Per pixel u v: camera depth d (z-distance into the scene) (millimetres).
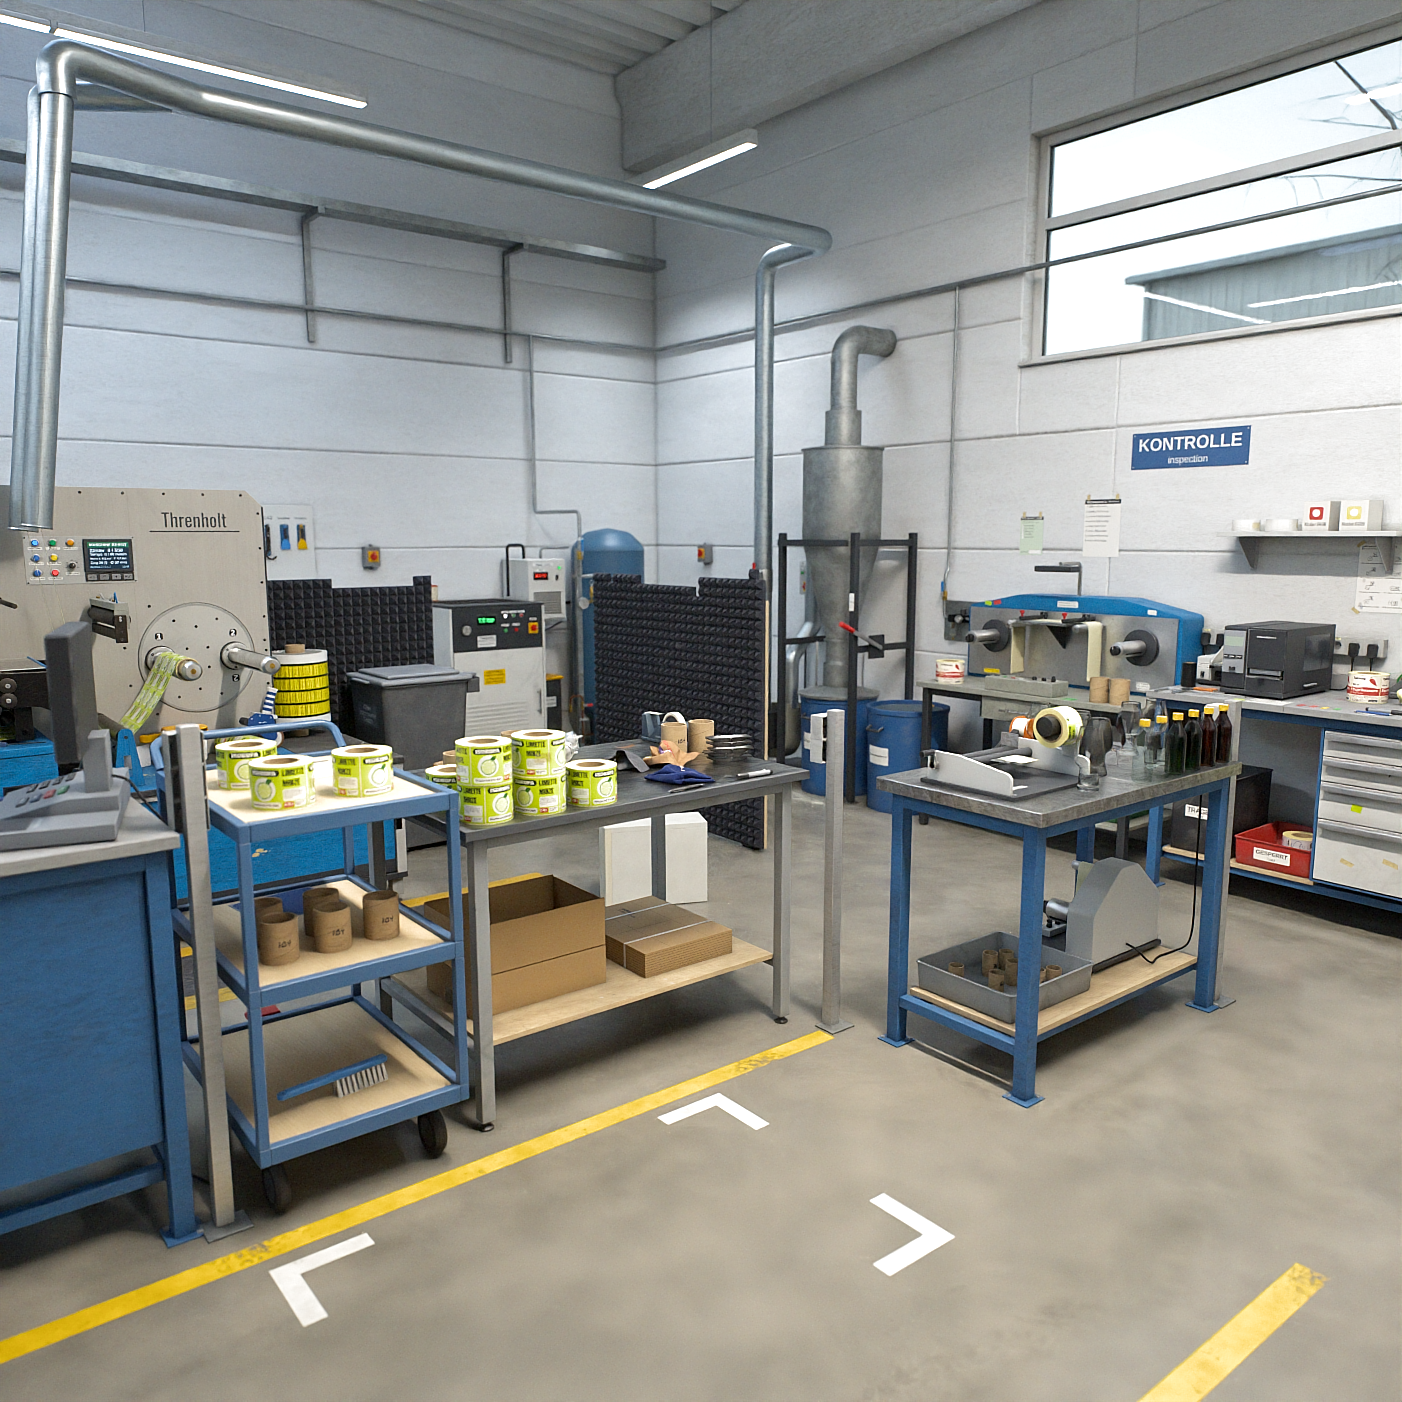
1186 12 5260
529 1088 3257
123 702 4669
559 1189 2754
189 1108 3147
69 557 4480
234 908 3067
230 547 4859
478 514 7944
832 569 6687
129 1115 2475
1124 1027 3652
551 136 7947
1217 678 5191
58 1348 2219
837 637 6846
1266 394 5143
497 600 7716
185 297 6609
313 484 7202
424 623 6107
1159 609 5418
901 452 6872
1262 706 4605
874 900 4922
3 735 4119
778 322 7545
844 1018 3723
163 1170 2574
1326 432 4958
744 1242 2547
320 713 5247
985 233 6246
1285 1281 2409
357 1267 2463
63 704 2326
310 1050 3060
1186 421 5453
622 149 8313
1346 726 4403
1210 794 3700
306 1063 2985
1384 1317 2299
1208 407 5359
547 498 8273
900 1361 2180
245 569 4908
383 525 7522
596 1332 2261
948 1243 2542
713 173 7978
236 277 6770
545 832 3022
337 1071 2809
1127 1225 2607
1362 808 4383
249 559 4914
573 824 3075
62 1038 2372
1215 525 5388
